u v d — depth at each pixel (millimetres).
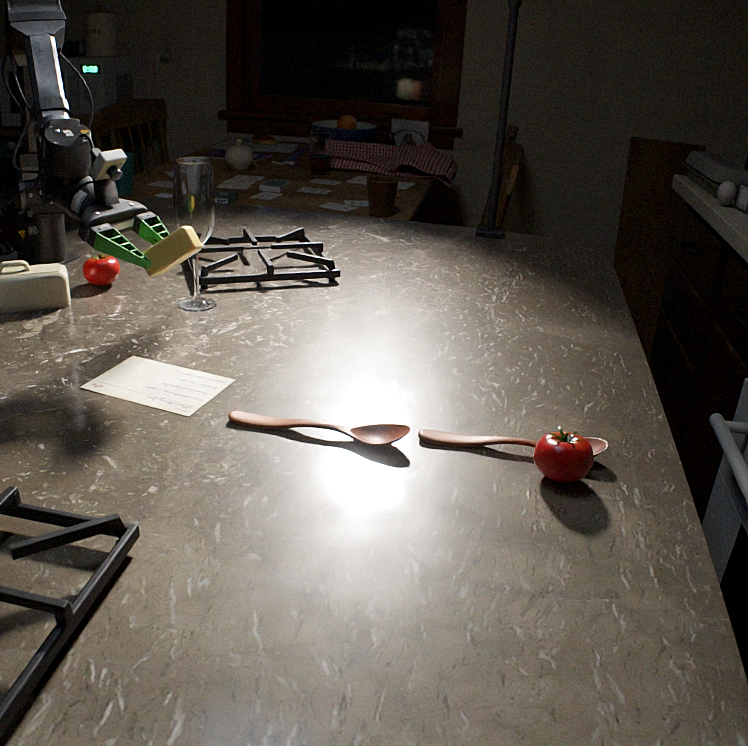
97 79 2699
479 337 1076
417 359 993
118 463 723
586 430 846
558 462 715
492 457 781
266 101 3098
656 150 2868
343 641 535
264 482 712
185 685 486
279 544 630
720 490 1203
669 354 1956
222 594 570
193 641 523
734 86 2744
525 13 2761
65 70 2700
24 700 445
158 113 2978
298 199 2088
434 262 1394
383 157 2725
